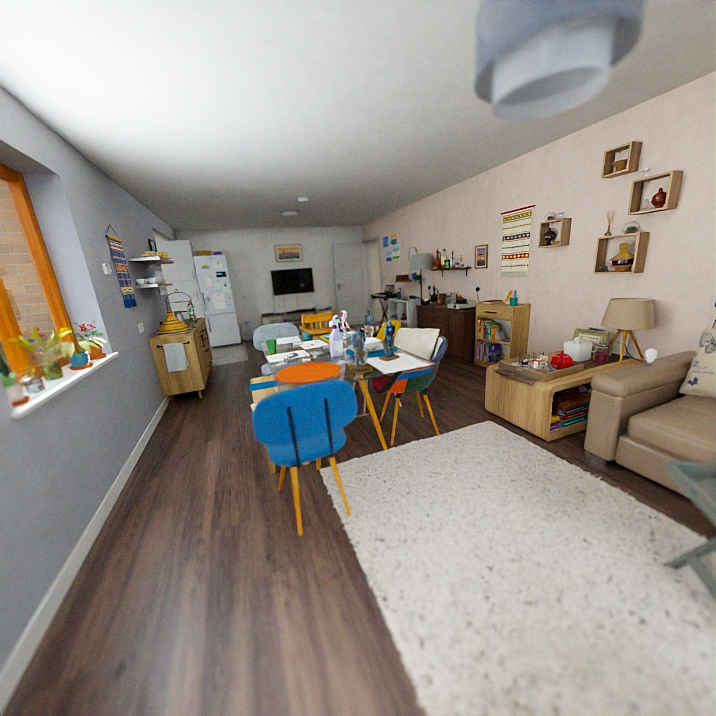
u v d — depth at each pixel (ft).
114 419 7.472
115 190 10.458
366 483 6.629
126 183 10.871
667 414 5.799
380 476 6.798
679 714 3.005
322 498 6.367
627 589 4.128
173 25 4.421
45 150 6.505
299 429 4.772
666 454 5.648
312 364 6.740
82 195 7.880
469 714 3.105
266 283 23.869
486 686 3.306
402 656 3.618
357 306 26.372
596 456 6.819
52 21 4.204
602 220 9.135
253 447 8.502
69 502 5.294
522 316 11.795
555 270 10.717
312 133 8.139
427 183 13.968
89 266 7.575
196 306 20.856
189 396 12.747
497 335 12.799
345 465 7.285
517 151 10.716
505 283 12.793
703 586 4.105
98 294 7.797
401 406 10.271
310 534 5.507
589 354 8.826
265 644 3.905
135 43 4.692
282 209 17.005
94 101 6.043
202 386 12.208
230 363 17.362
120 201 10.776
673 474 4.067
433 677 3.410
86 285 7.516
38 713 3.425
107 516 6.315
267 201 14.975
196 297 20.736
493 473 6.608
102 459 6.604
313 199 15.290
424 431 8.640
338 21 4.576
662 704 3.066
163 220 17.451
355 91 6.391
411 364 6.352
